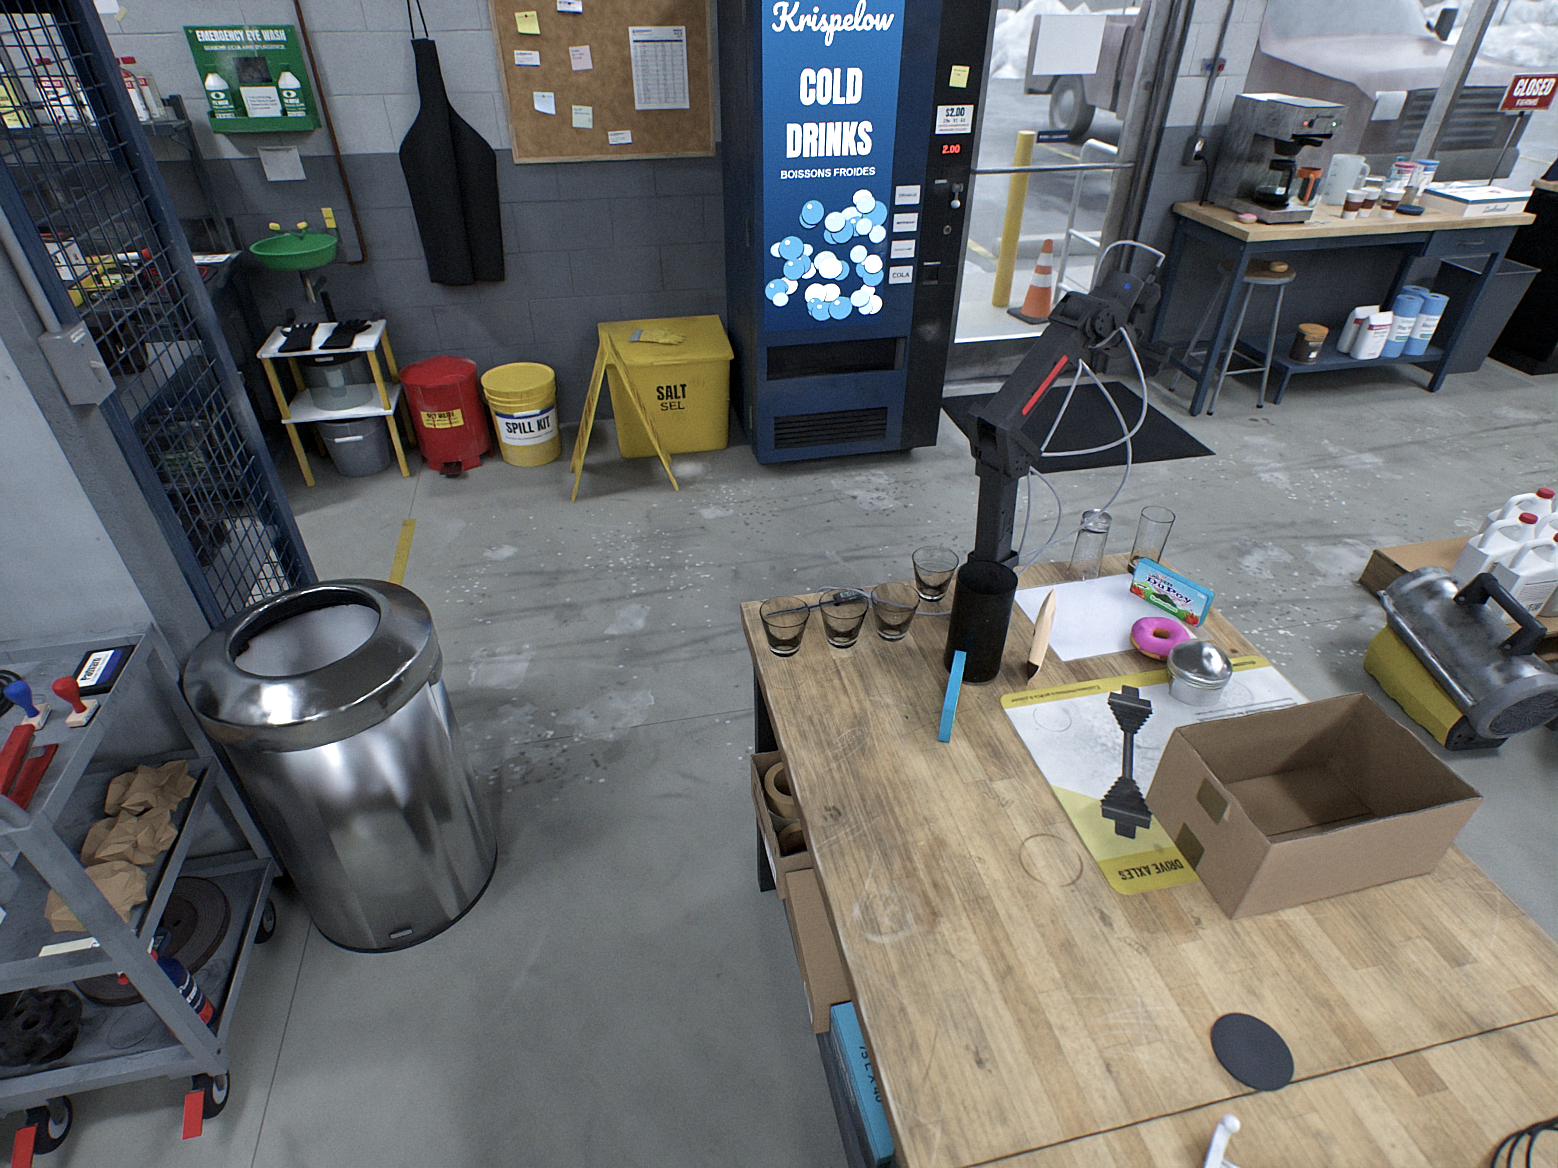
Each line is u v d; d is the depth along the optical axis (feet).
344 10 10.063
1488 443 13.174
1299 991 3.497
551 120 11.127
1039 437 13.215
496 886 6.858
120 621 5.286
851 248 10.463
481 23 10.413
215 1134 5.414
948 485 12.062
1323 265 14.923
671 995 6.148
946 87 9.644
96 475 4.740
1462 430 13.531
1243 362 15.753
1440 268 14.878
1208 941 3.672
